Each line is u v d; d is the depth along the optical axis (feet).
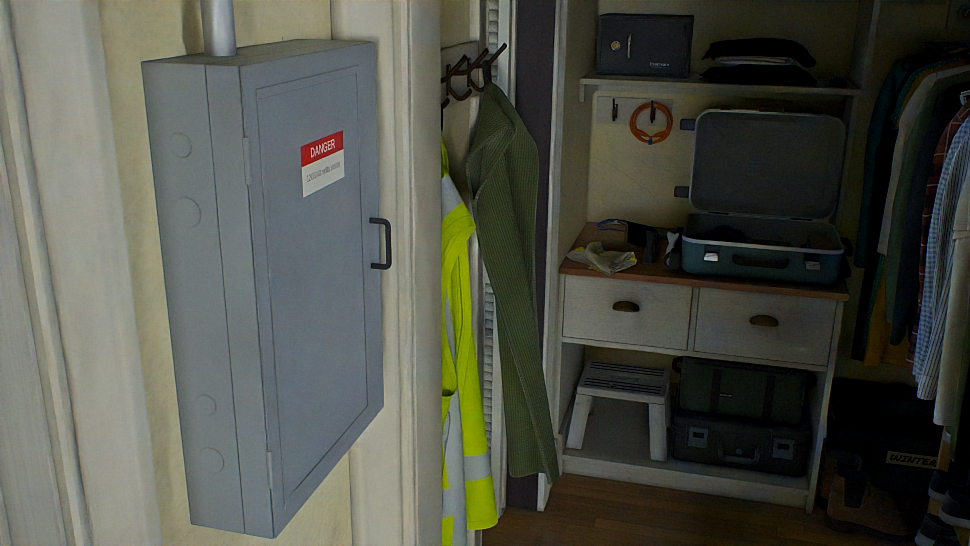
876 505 9.499
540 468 6.123
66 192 2.201
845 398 10.754
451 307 4.916
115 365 2.444
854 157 10.495
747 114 10.296
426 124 3.941
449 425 5.057
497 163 5.369
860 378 11.281
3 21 1.964
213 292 2.672
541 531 9.577
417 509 4.372
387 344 4.076
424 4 3.766
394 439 4.227
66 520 2.366
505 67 8.164
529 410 5.834
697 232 10.467
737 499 10.205
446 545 5.223
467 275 4.969
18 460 2.321
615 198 11.395
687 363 10.173
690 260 9.442
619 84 9.820
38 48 2.068
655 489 10.384
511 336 5.695
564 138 9.381
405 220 3.868
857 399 10.733
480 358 6.519
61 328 2.244
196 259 2.652
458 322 5.083
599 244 10.269
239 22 2.984
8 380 2.244
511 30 8.119
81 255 2.274
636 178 11.245
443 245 4.617
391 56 3.661
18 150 2.049
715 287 9.373
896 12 9.916
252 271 2.614
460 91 5.331
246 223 2.569
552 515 9.862
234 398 2.773
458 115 5.551
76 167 2.224
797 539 9.493
